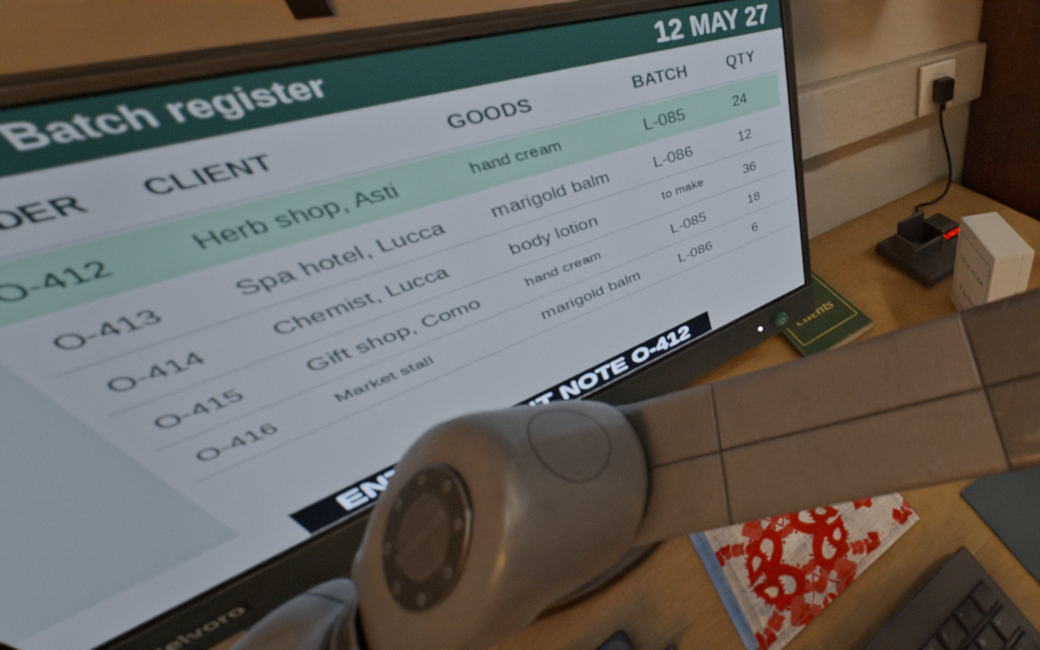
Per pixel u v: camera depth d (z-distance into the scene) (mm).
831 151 813
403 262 302
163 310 248
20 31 326
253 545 315
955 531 445
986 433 192
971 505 461
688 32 350
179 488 280
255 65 233
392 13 430
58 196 214
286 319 279
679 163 388
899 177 949
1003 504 460
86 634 282
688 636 388
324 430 313
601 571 220
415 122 278
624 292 405
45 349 229
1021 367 193
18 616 261
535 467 187
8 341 222
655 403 251
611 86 334
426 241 305
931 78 817
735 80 388
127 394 252
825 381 221
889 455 203
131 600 288
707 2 350
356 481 337
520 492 178
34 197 210
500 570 168
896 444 203
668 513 234
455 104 286
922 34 831
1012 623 368
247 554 315
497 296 344
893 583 413
